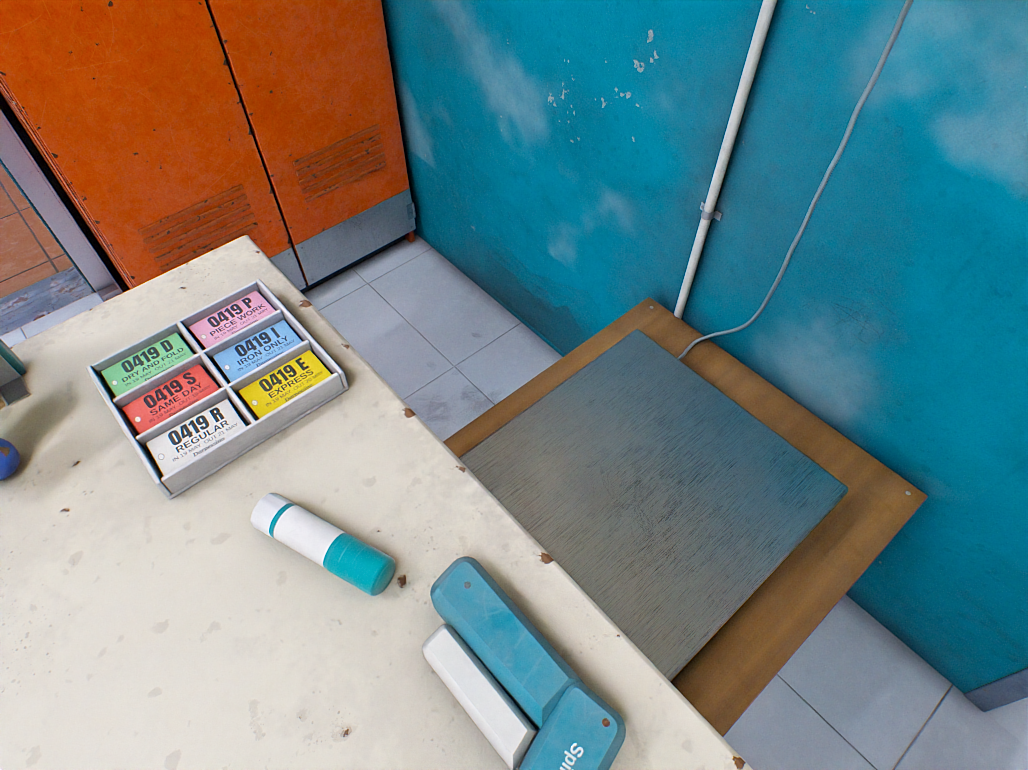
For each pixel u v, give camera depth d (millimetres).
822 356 1027
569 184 1283
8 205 2073
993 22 641
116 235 1335
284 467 458
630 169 1132
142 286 568
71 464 460
